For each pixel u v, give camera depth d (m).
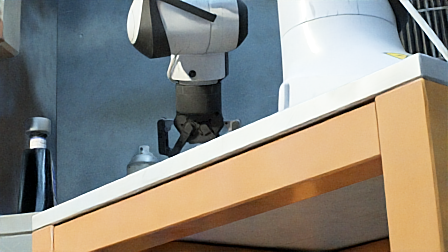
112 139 1.916
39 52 1.914
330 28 0.830
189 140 1.569
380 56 0.788
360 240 1.022
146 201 0.753
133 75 1.945
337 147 0.595
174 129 1.888
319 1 0.843
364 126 0.579
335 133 0.598
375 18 0.840
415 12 0.771
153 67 1.939
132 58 1.957
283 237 0.980
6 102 1.733
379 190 0.807
